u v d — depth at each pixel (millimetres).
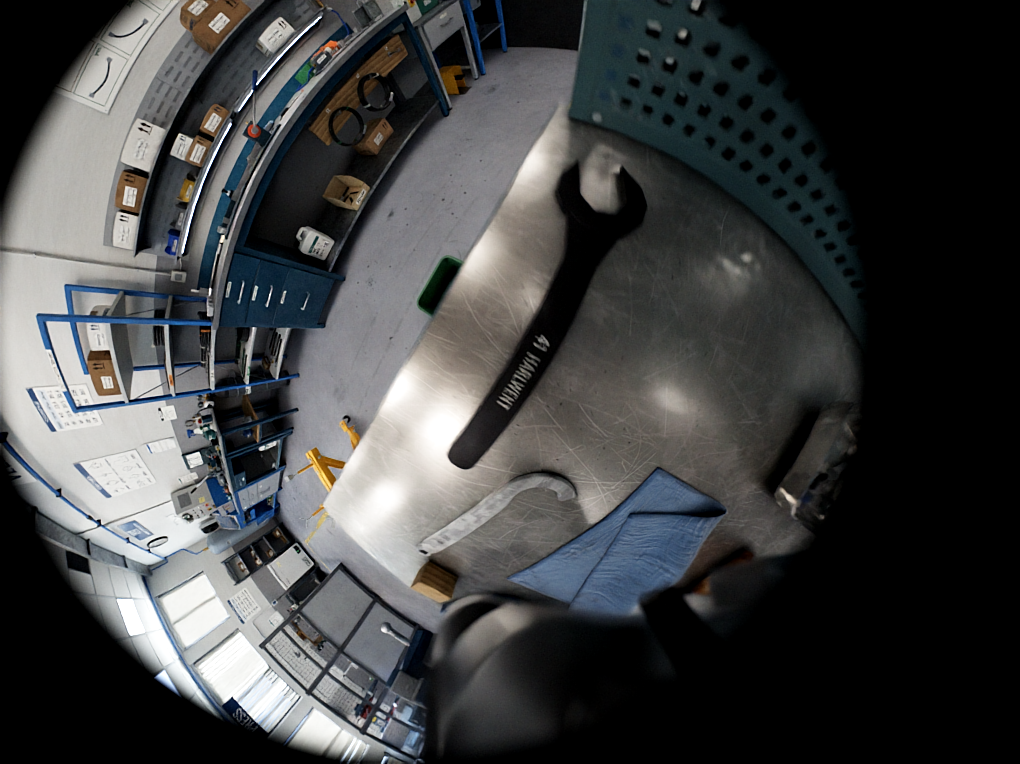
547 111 784
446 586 124
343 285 1470
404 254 1229
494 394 134
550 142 117
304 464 1812
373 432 191
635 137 78
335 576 1453
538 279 129
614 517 84
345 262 1473
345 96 631
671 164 68
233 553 1512
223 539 1485
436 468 159
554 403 121
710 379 63
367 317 1346
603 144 96
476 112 1008
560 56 634
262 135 513
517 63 814
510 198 136
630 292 98
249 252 751
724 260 55
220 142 468
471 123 1028
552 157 118
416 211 1201
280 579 1464
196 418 941
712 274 63
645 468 81
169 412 852
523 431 129
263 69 346
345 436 1451
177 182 449
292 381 1829
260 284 889
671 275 82
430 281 719
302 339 1725
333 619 860
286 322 1182
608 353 106
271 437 1575
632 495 81
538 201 127
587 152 104
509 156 928
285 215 1168
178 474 960
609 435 100
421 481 165
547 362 119
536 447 124
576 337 117
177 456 951
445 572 143
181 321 636
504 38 695
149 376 664
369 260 1358
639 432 89
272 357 1473
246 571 1312
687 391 73
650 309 91
